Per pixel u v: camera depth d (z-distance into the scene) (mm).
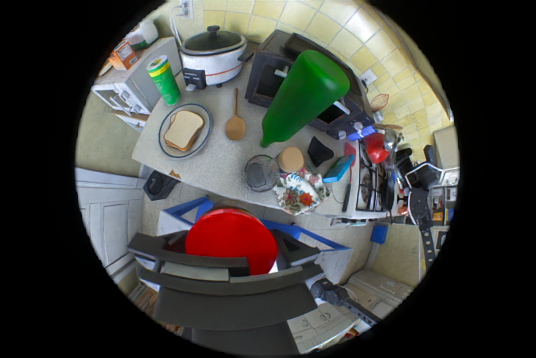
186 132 280
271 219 1240
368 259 1632
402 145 581
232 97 369
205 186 303
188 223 332
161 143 263
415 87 181
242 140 354
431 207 637
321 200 375
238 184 330
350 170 451
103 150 274
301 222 1328
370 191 505
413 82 172
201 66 233
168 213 307
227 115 354
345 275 1400
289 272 51
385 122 507
